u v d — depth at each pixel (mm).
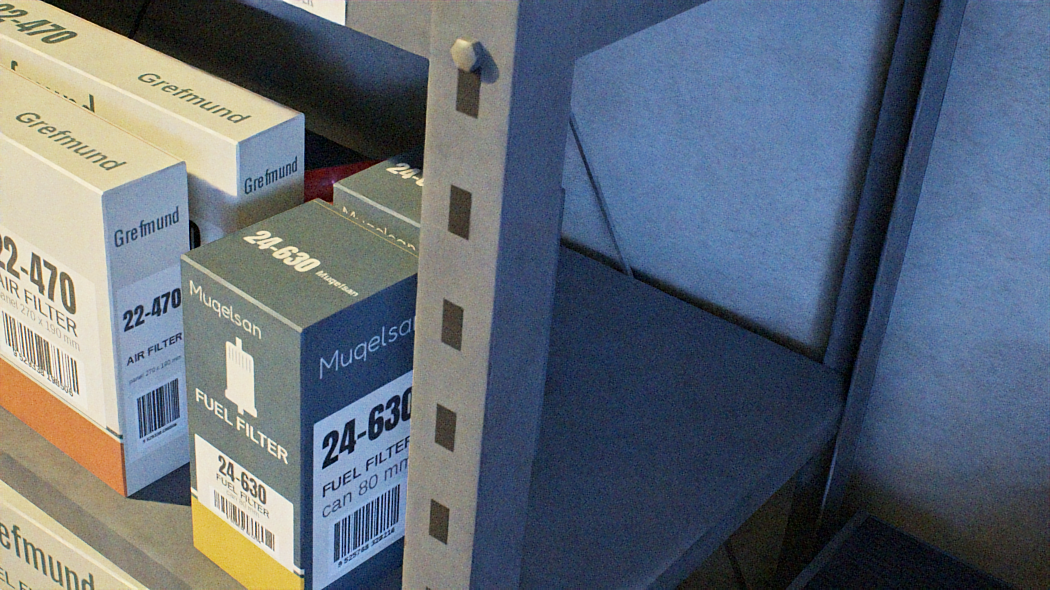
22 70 886
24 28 898
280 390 685
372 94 1250
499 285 543
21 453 854
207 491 767
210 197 821
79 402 822
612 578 810
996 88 903
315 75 1286
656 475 892
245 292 680
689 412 952
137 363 794
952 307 979
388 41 534
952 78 919
